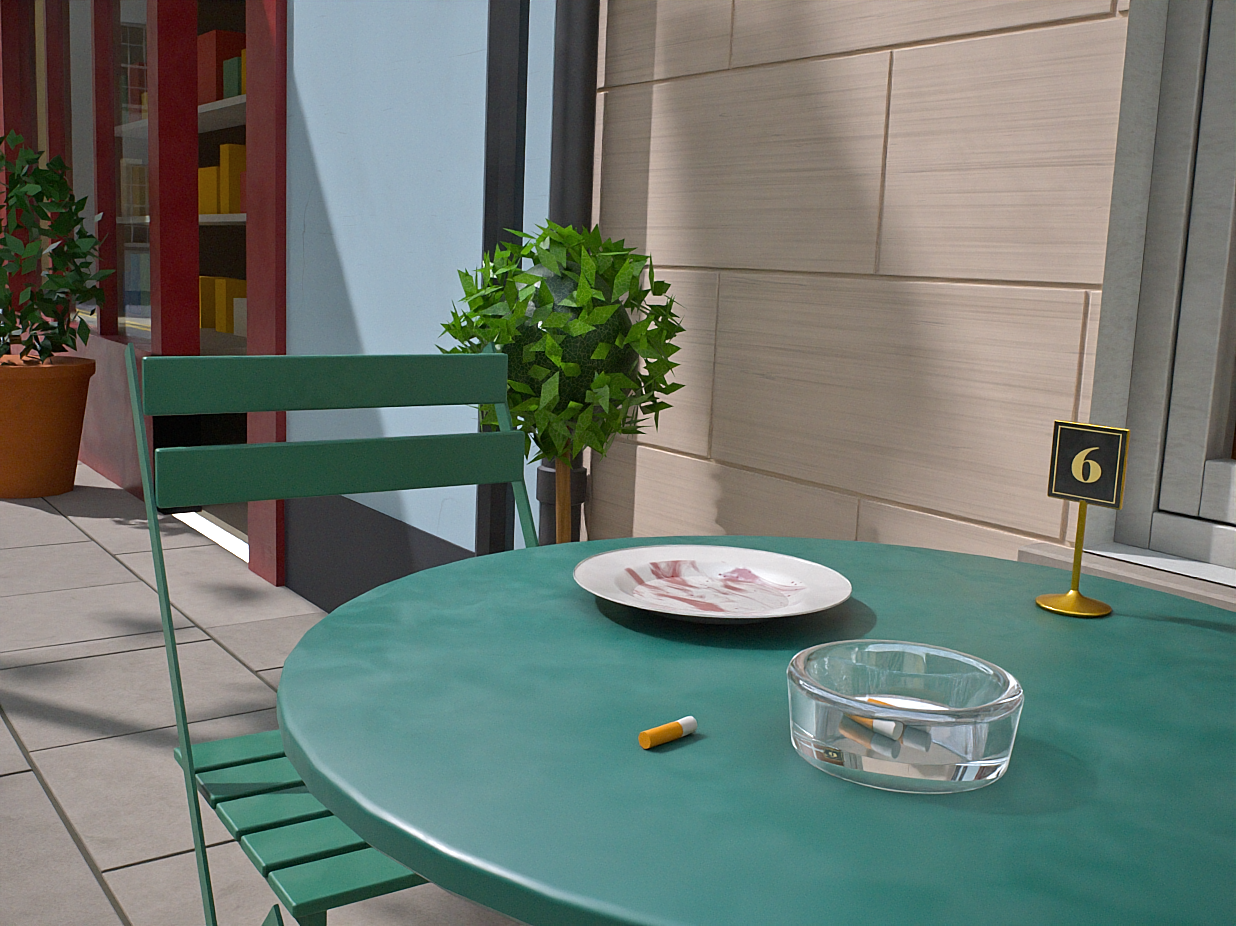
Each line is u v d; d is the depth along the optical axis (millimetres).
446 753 511
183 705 1082
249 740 1184
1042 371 1417
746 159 1798
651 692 594
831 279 1676
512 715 557
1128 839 456
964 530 1521
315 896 905
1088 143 1352
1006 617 751
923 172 1538
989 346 1474
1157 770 523
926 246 1542
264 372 1201
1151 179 1368
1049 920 396
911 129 1549
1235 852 449
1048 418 1414
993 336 1469
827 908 399
